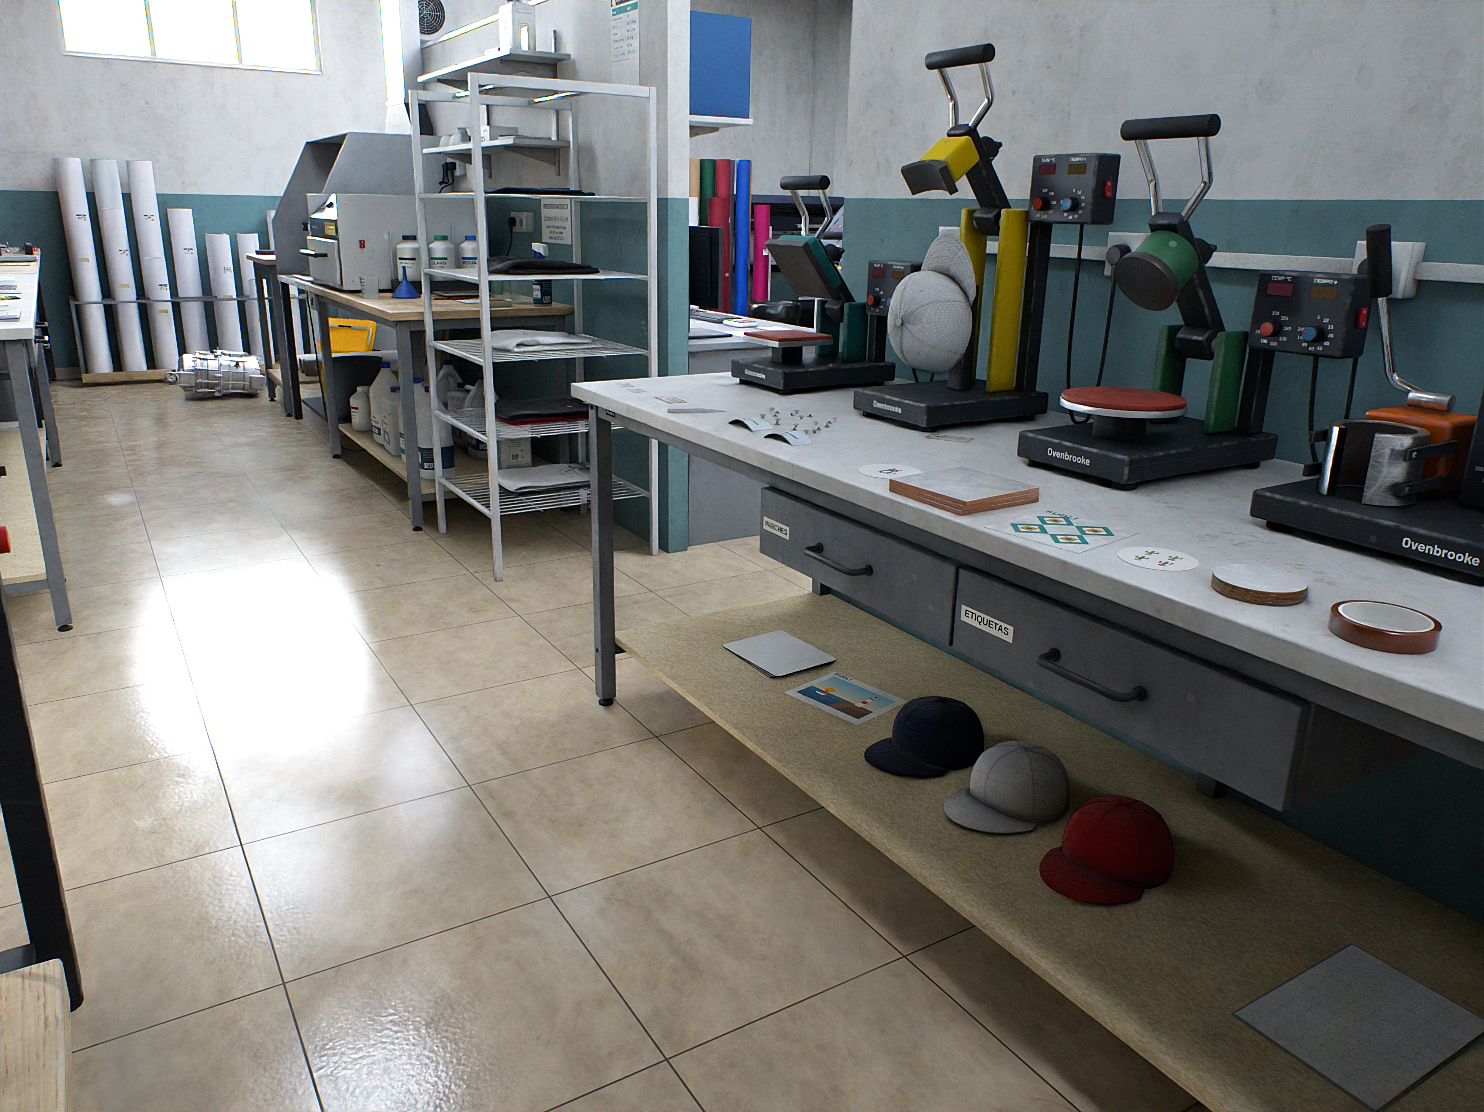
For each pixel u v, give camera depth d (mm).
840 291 2459
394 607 3302
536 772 2357
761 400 2290
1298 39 1701
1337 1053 1358
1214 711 1152
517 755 2428
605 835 2126
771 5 9334
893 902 1936
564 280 4305
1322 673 1019
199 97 7310
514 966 1755
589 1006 1671
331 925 1846
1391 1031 1396
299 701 2670
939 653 2574
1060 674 1281
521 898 1928
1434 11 1532
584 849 2078
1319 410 1757
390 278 4592
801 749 2104
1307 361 1762
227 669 2844
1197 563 1263
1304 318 1611
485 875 1992
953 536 1432
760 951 1802
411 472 3996
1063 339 2188
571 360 4360
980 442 1911
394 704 2664
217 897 1915
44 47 6804
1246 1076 1322
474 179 3170
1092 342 2127
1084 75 2054
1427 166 1568
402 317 3801
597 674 2661
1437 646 1024
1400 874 1752
